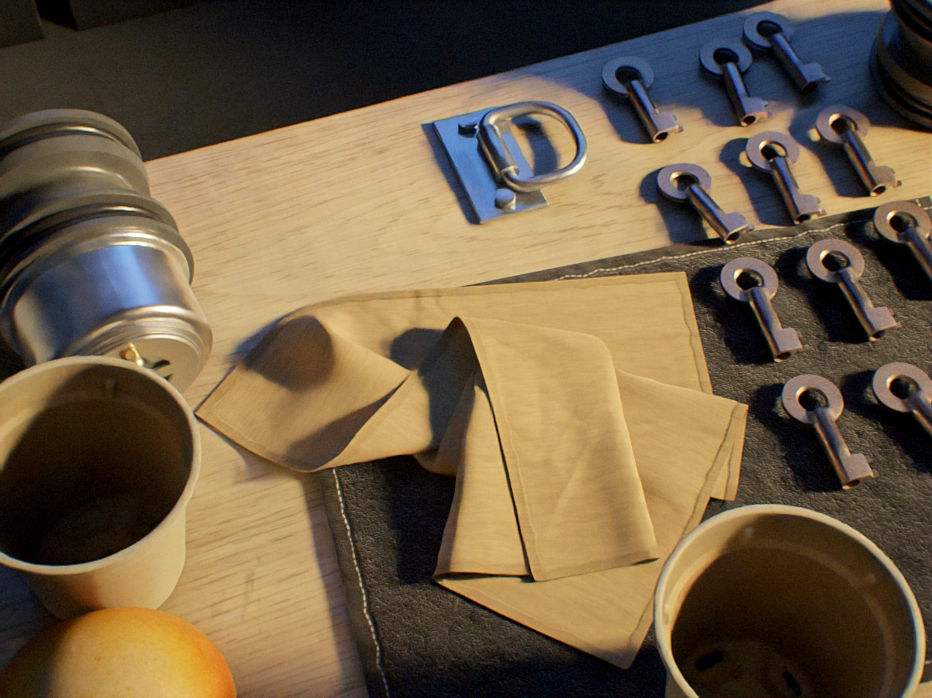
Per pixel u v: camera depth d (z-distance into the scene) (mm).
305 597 665
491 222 781
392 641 650
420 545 675
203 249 767
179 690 586
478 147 804
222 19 2095
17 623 655
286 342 732
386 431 691
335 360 714
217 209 782
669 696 609
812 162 808
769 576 618
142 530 679
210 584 667
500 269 765
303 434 704
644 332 740
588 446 693
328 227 777
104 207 672
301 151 804
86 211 668
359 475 694
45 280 657
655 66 844
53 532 677
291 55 2062
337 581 669
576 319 743
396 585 665
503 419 694
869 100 833
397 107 823
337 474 694
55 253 657
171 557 635
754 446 707
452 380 720
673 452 699
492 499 676
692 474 691
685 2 2134
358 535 677
